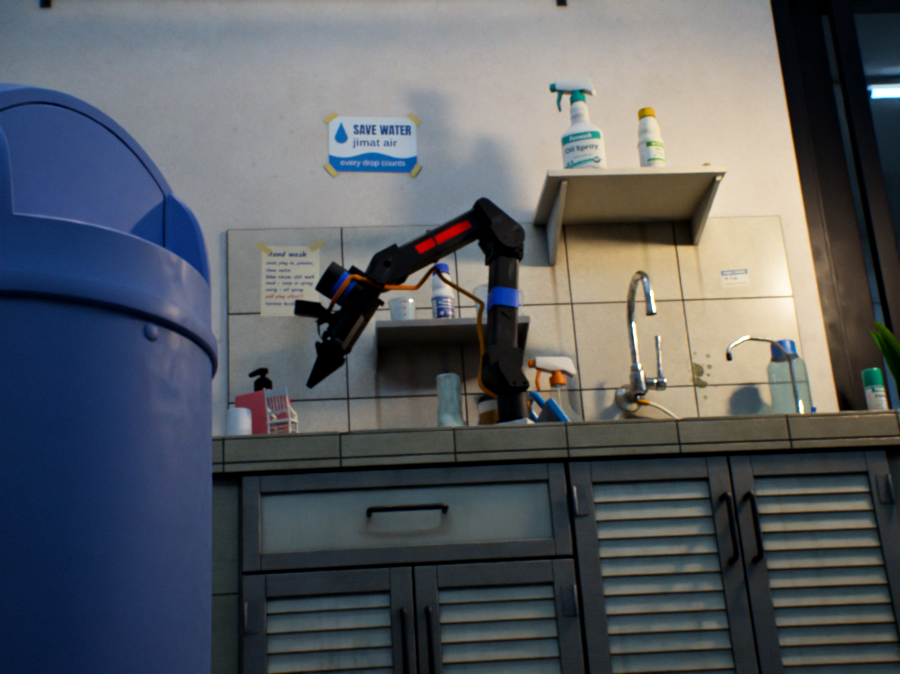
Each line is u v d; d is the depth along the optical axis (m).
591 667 2.224
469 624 2.239
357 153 3.034
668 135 3.115
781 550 2.325
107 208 1.595
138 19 3.111
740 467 2.366
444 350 2.876
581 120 2.894
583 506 2.317
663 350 2.917
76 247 1.408
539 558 2.301
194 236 1.649
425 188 3.018
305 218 2.968
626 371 2.893
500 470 2.329
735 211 3.059
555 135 3.092
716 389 2.894
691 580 2.295
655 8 3.234
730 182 3.084
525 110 3.109
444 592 2.254
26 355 1.344
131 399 1.395
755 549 2.316
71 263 1.399
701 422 2.385
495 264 2.503
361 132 3.054
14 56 3.051
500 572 2.267
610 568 2.290
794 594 2.301
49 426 1.330
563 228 3.003
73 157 1.571
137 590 1.337
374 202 2.996
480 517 2.304
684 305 2.958
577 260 2.976
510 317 2.467
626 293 2.957
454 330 2.797
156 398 1.424
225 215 2.956
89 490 1.330
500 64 3.147
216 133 3.024
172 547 1.394
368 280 2.417
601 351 2.904
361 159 3.029
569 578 2.273
